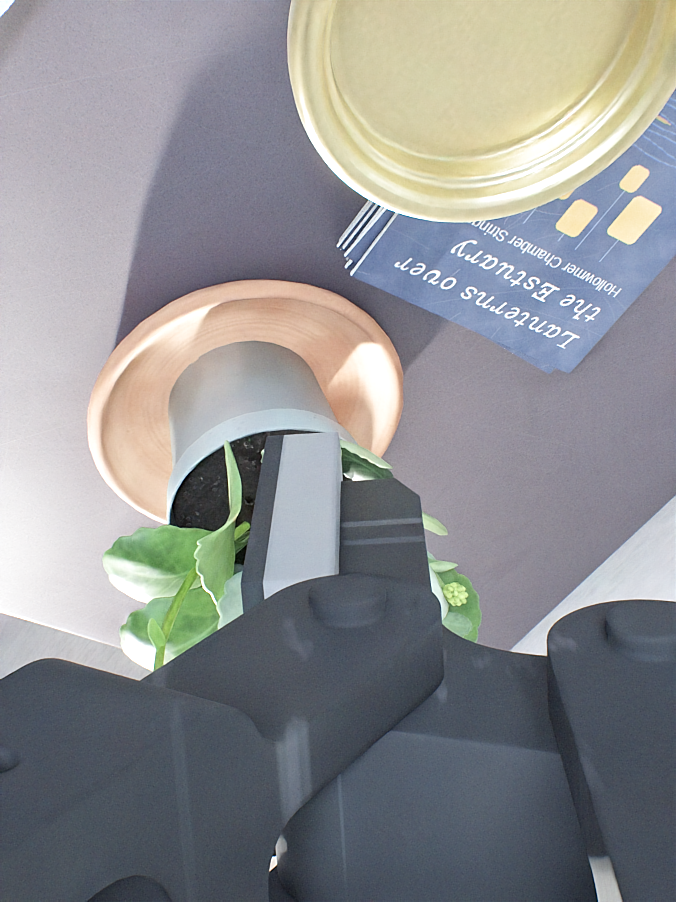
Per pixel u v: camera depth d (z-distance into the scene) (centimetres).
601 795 7.2
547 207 70.8
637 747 7.6
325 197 71.1
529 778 8.7
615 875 6.6
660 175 71.0
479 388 81.7
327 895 9.5
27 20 62.1
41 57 63.3
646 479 89.8
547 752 8.6
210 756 7.3
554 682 8.5
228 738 7.4
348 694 8.4
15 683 7.7
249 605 10.2
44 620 86.6
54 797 6.6
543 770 8.6
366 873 9.3
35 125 65.3
